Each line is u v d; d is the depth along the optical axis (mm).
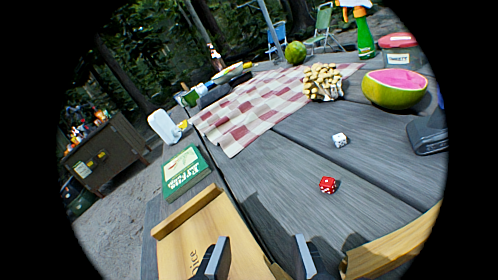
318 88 381
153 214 891
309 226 191
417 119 198
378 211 167
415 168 179
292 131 352
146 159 3129
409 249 113
